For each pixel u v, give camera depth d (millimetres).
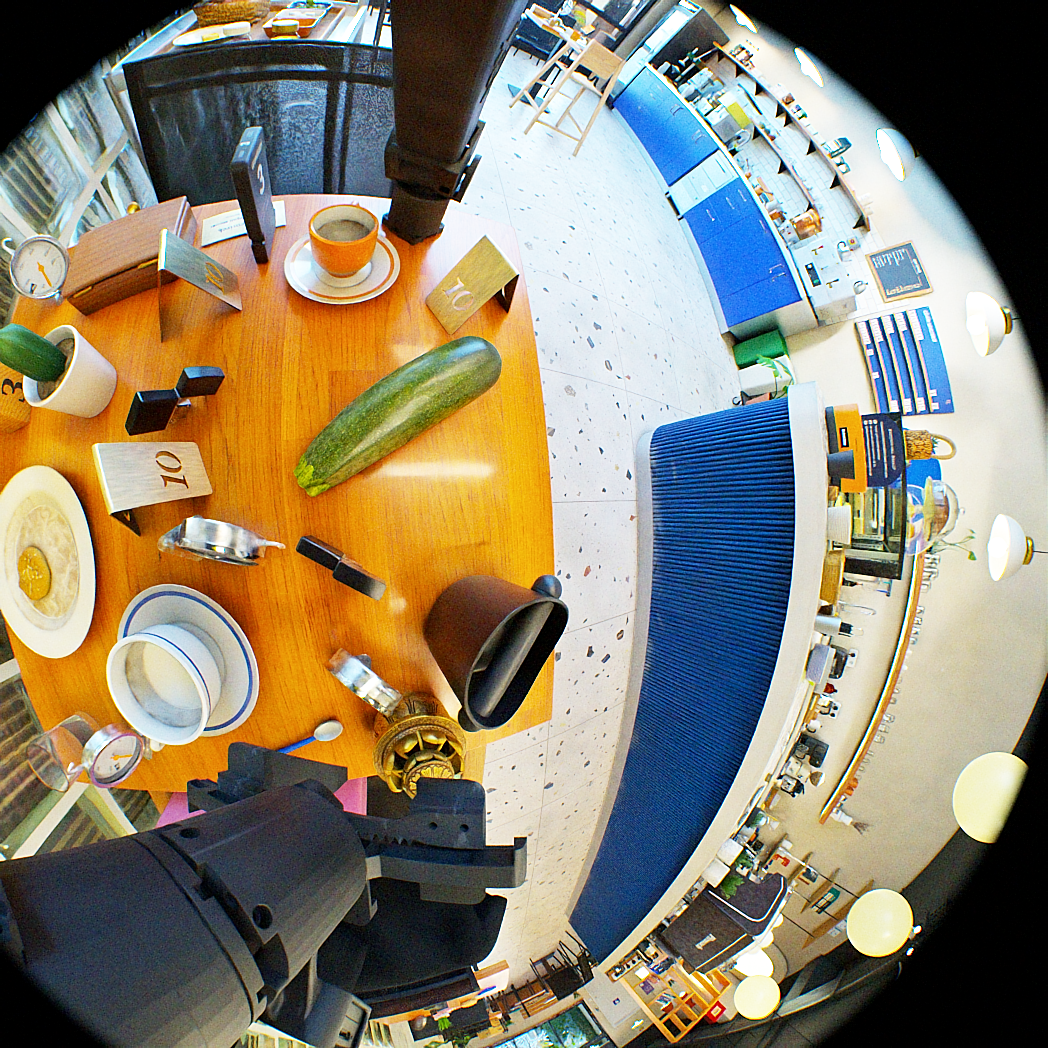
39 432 111
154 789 180
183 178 147
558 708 1342
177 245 100
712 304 1724
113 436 154
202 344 176
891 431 388
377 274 214
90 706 153
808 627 609
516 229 1010
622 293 1278
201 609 193
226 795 96
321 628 244
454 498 276
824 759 1299
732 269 1356
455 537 280
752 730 796
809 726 1470
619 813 1504
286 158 201
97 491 153
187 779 197
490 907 357
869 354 778
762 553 810
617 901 1332
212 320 175
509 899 1531
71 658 145
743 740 826
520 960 2052
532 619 213
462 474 276
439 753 217
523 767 1317
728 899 628
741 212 976
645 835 1255
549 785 1413
